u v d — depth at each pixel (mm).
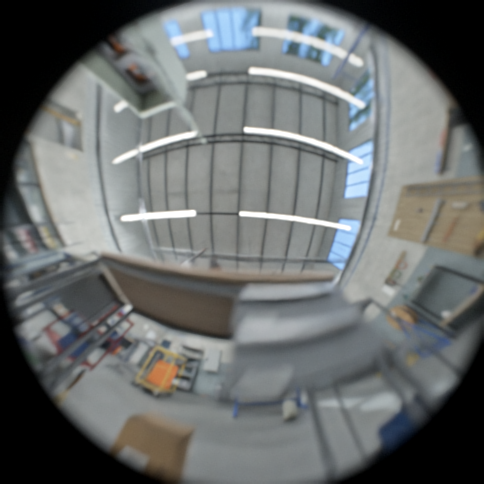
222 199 3919
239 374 101
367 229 2150
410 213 939
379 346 92
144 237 4182
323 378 81
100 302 358
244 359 126
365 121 1271
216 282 370
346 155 1762
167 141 1690
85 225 1386
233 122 2621
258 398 73
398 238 1242
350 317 161
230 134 2491
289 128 2672
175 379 1604
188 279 364
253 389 80
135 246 3615
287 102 2150
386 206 1492
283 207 4023
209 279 365
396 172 1056
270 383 87
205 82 1676
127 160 2302
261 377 97
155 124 2281
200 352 2724
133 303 529
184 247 4761
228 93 2008
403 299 882
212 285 352
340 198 3223
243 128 2680
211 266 703
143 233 4093
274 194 3828
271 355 133
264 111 2398
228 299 408
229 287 352
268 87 1871
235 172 3499
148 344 1352
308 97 1934
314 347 136
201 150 3068
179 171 3358
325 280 371
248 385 85
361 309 463
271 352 138
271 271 5247
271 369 109
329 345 133
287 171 3436
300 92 1831
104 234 2080
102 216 1930
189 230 4384
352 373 77
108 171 1743
